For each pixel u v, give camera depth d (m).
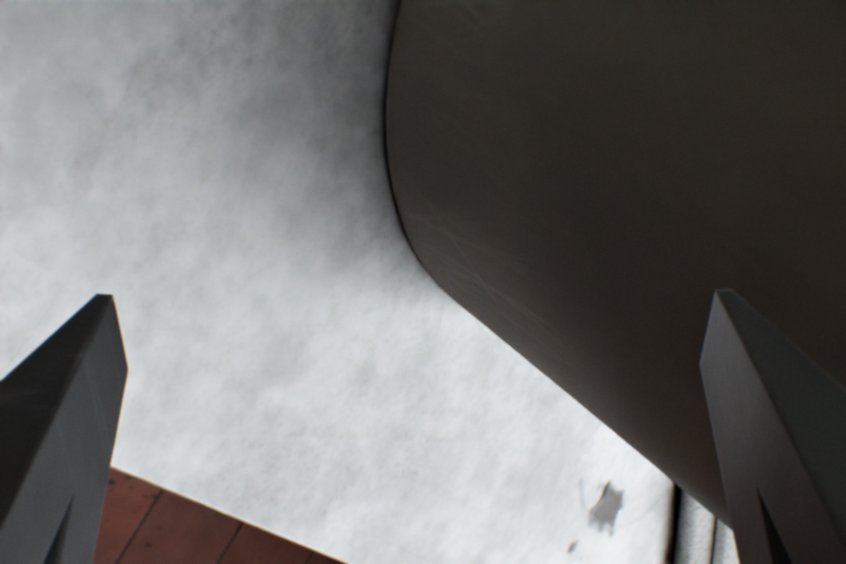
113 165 0.293
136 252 0.306
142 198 0.302
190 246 0.316
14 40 0.267
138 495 1.621
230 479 0.355
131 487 1.607
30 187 0.281
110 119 0.288
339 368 0.367
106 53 0.281
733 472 0.130
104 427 0.132
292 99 0.320
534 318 0.318
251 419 0.351
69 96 0.279
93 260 0.299
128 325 0.312
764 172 0.253
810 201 0.246
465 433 0.417
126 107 0.290
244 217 0.324
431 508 0.420
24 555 0.112
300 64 0.318
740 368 0.126
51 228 0.289
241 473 0.357
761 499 0.123
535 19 0.296
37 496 0.114
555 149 0.292
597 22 0.285
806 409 0.117
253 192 0.323
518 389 0.427
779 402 0.118
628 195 0.277
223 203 0.318
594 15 0.285
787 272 0.249
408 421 0.396
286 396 0.357
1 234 0.281
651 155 0.272
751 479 0.125
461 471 0.423
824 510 0.108
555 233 0.296
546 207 0.296
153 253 0.309
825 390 0.119
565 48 0.290
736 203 0.257
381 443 0.391
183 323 0.323
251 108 0.313
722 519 0.304
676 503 0.529
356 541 0.401
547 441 0.450
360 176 0.345
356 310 0.363
